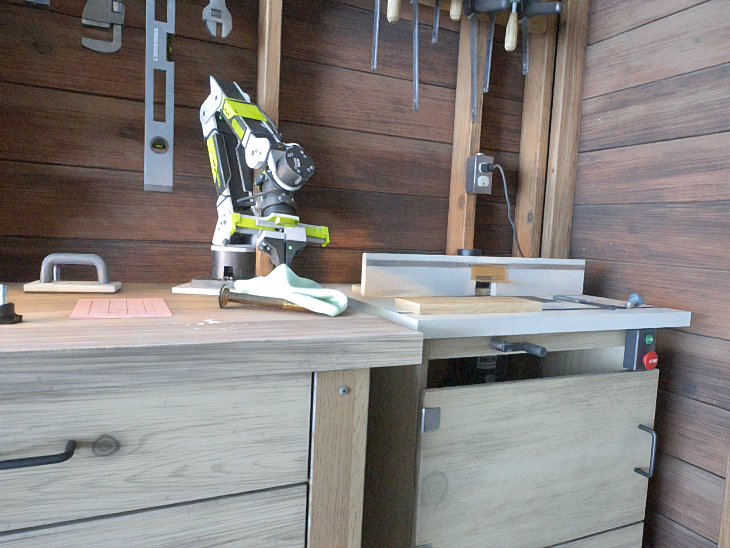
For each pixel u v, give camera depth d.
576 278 1.363
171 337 0.632
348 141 1.454
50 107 1.152
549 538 1.074
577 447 1.082
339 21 1.407
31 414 0.591
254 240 1.116
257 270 1.304
